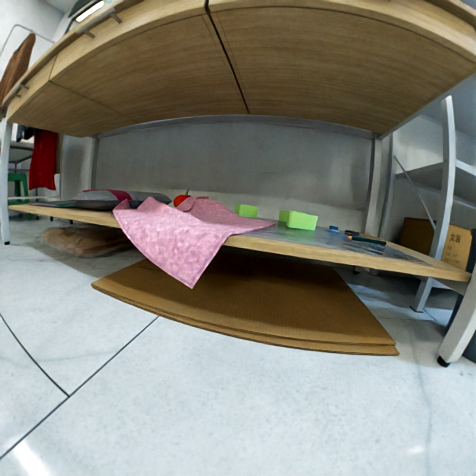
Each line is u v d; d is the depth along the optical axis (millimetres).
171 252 293
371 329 342
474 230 243
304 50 254
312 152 793
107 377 191
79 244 551
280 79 374
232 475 103
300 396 208
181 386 211
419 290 441
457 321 203
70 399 136
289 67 320
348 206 804
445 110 295
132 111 581
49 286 356
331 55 248
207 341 314
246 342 323
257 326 350
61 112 466
